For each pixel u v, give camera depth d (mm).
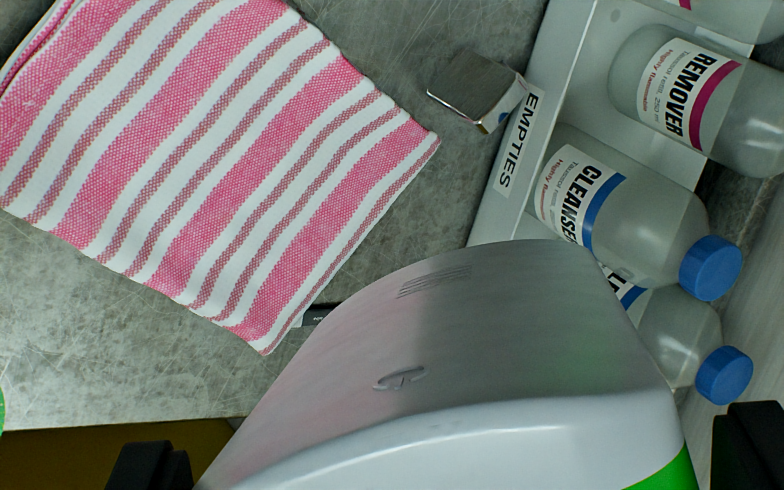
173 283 565
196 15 512
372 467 106
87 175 519
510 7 625
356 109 577
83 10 474
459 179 665
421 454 105
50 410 585
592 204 616
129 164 531
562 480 104
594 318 141
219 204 568
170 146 538
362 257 653
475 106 586
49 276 548
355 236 620
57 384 580
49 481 1142
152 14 499
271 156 571
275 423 130
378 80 600
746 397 728
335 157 594
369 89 568
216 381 637
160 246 557
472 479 105
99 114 510
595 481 104
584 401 104
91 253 532
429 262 212
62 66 484
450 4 602
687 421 768
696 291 576
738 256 581
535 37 646
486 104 582
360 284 662
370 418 111
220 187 564
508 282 170
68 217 517
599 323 138
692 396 765
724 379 631
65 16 474
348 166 601
